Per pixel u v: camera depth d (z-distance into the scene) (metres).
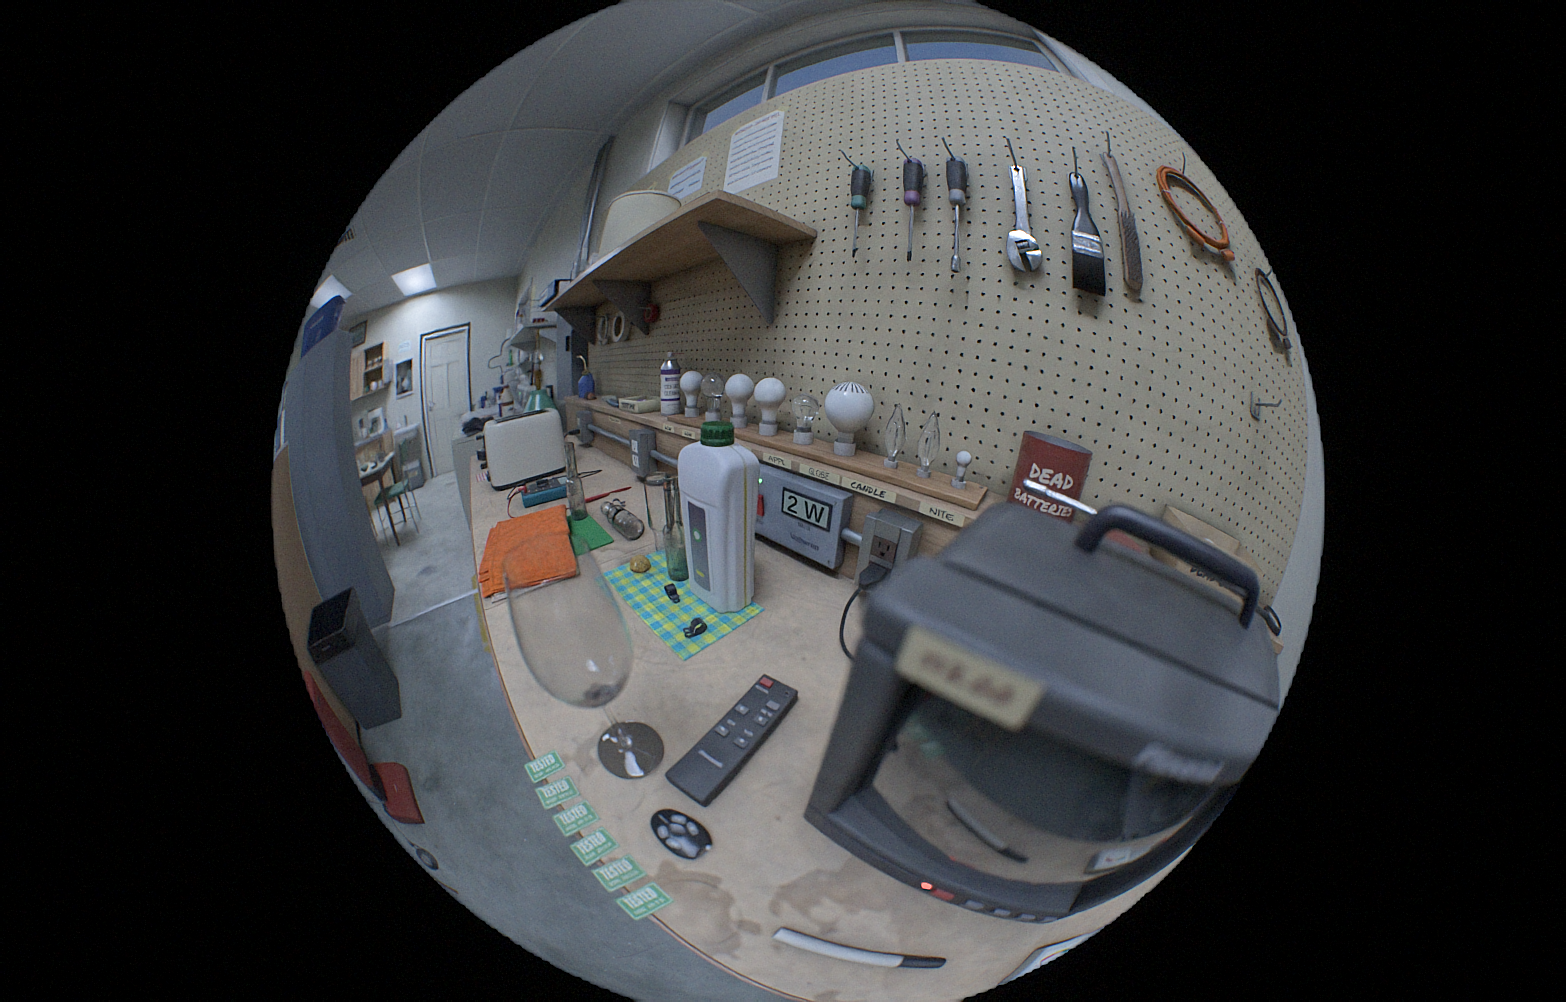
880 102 0.336
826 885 0.145
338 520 0.531
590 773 0.211
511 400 1.496
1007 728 0.090
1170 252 0.169
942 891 0.105
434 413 2.760
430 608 1.169
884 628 0.102
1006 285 0.384
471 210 0.986
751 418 0.782
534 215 1.596
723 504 0.389
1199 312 0.174
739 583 0.447
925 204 0.405
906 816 0.131
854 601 0.505
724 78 0.558
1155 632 0.073
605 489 0.819
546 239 1.904
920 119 0.320
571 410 1.302
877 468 0.510
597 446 1.149
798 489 0.537
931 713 0.117
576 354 1.378
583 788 0.193
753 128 0.516
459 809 0.341
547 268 1.887
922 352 0.504
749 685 0.351
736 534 0.415
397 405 2.144
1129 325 0.279
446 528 1.972
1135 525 0.109
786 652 0.404
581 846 0.135
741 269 0.560
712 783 0.220
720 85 0.606
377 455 1.331
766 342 0.696
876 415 0.589
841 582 0.549
